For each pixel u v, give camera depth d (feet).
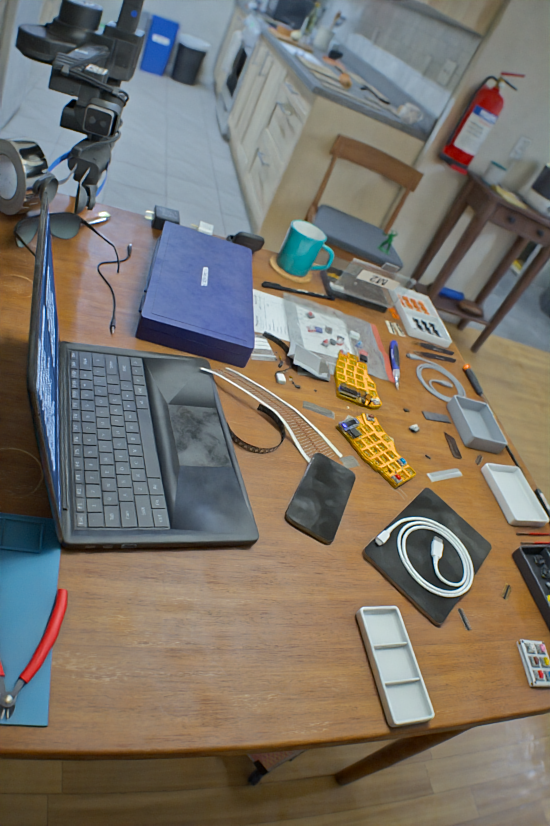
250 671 1.726
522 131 8.286
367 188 8.818
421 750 3.144
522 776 4.395
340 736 1.677
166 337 2.706
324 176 8.230
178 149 11.935
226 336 2.772
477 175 8.618
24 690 1.399
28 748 1.304
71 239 3.100
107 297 2.841
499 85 7.320
